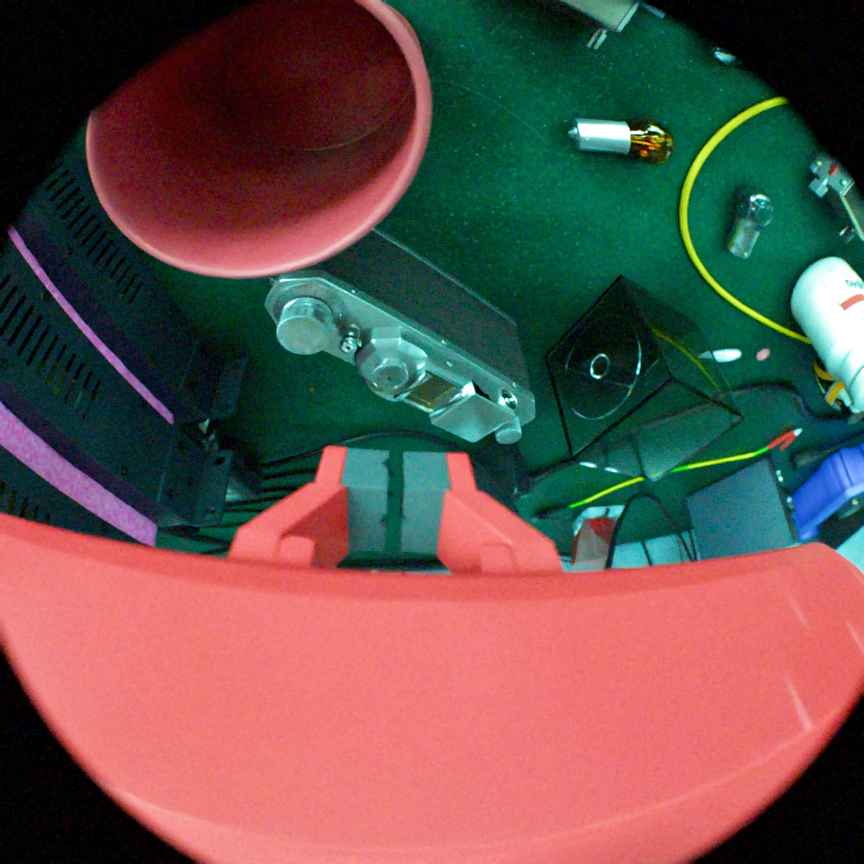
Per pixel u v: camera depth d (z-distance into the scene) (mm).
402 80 121
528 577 58
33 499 104
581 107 134
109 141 58
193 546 542
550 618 50
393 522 482
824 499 455
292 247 100
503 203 179
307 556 65
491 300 231
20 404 104
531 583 56
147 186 81
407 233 191
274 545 66
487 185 170
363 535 93
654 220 183
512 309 237
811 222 162
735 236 173
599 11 76
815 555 62
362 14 93
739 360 276
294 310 141
